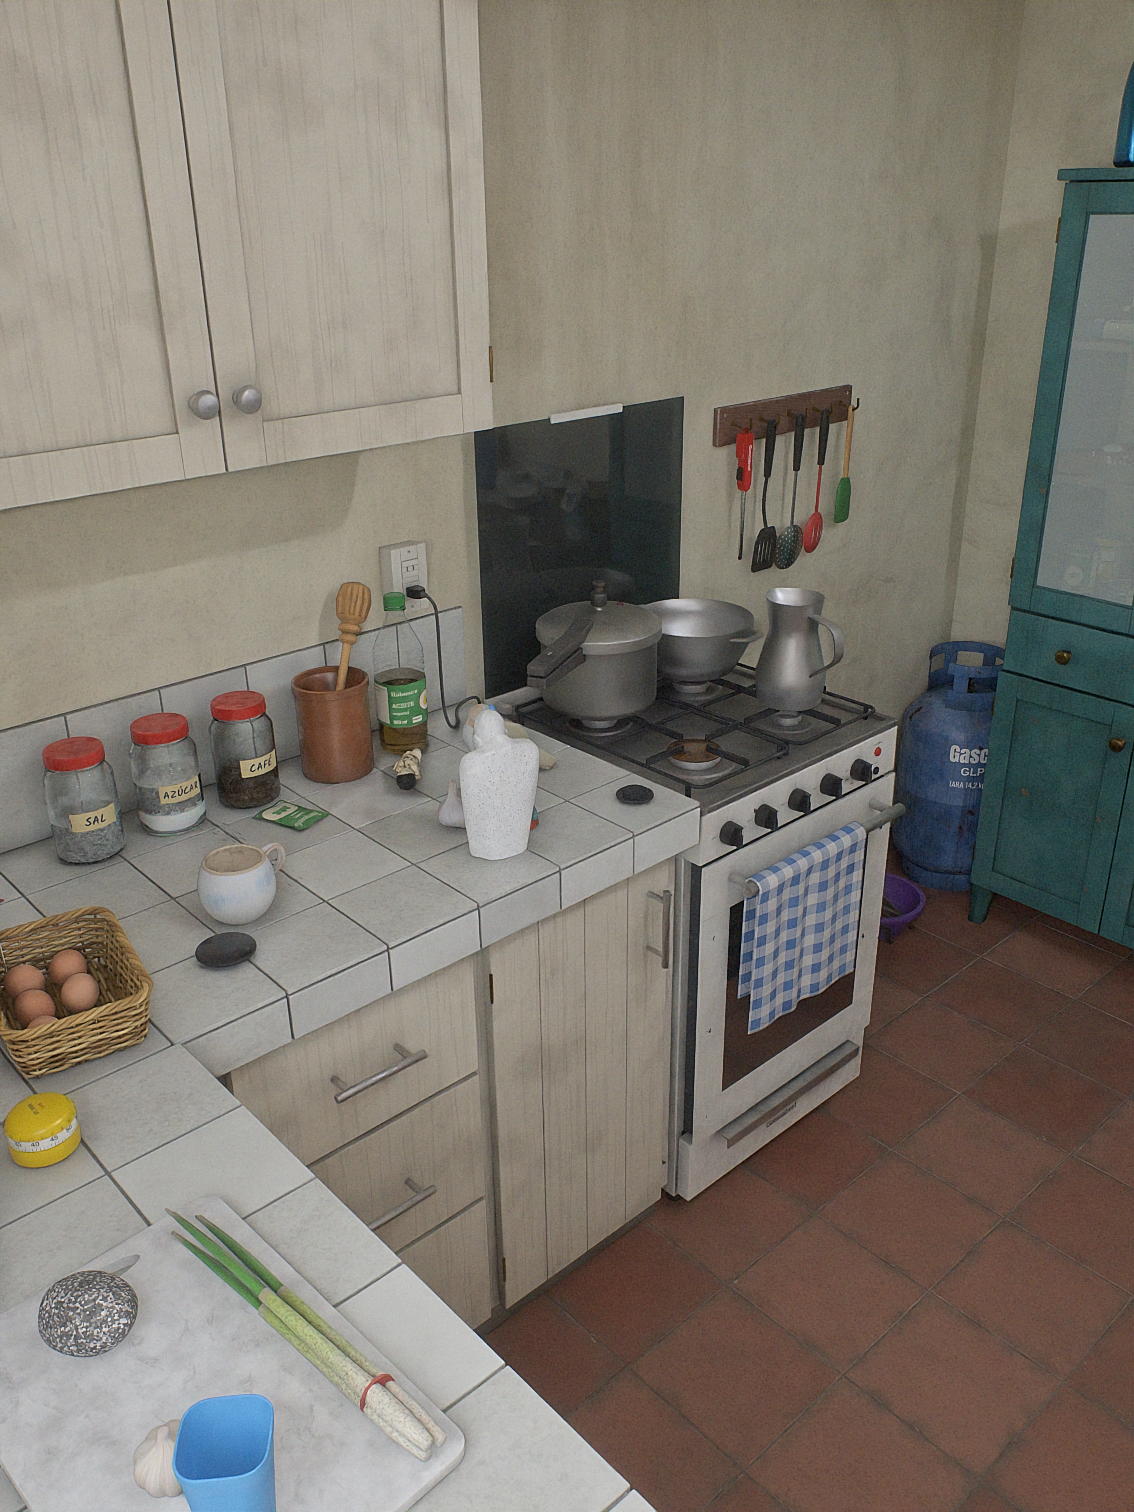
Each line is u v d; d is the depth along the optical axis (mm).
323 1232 1163
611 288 2318
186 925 1655
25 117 1304
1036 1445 1935
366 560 2131
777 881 2070
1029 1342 2107
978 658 3489
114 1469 938
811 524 2865
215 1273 1097
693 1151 2293
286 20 1456
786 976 2184
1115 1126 2584
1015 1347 2098
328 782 2039
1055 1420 1974
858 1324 2145
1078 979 3060
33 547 1750
